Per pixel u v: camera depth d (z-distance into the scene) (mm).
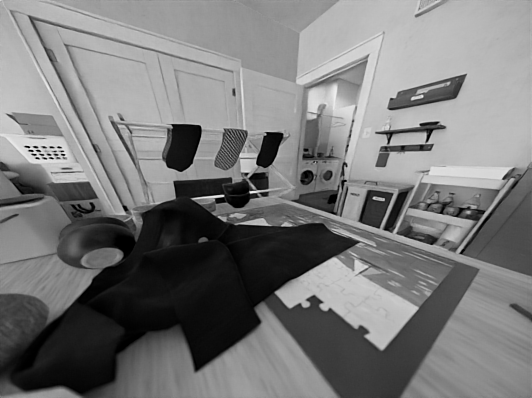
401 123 1448
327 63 1796
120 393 108
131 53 1379
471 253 965
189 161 617
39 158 1700
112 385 112
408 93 1353
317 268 220
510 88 992
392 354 126
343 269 218
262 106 1968
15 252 237
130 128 690
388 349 129
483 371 119
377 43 1414
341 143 3405
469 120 1147
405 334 140
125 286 171
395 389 107
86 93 1351
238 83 1851
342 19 1587
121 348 127
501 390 109
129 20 1302
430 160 1364
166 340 139
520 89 968
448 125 1232
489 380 114
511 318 158
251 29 1722
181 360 126
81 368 99
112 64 1358
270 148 774
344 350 128
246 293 171
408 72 1324
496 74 1017
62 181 1823
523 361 125
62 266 233
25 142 1581
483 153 1139
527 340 139
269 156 789
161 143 1734
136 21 1321
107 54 1323
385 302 169
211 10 1513
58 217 269
